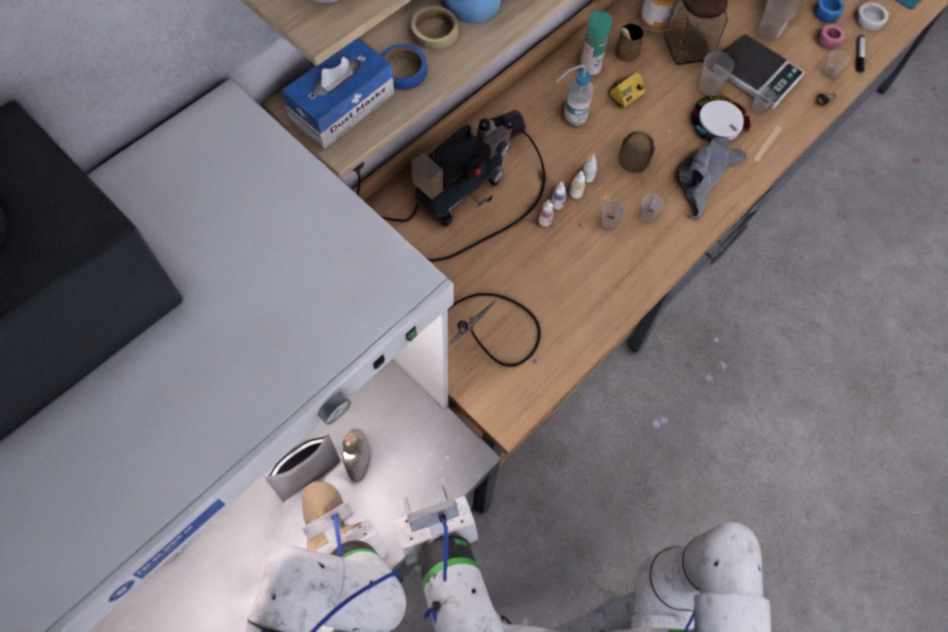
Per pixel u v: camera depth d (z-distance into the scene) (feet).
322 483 5.862
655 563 5.666
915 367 10.167
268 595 4.250
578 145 7.784
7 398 3.869
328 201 4.783
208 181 4.799
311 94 5.275
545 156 7.707
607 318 6.996
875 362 10.168
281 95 5.630
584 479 9.323
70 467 4.029
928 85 12.226
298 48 4.488
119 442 4.097
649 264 7.252
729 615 4.502
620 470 9.392
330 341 4.397
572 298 7.062
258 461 4.143
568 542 9.004
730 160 7.726
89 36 4.248
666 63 8.296
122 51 4.465
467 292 7.033
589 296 7.080
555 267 7.188
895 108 11.995
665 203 7.547
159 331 4.369
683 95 8.123
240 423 4.173
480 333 6.870
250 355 4.337
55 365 3.975
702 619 4.586
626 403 9.754
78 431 4.110
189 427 4.149
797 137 7.968
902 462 9.615
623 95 7.915
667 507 9.233
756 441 9.632
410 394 6.601
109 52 4.406
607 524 9.113
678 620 5.705
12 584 3.780
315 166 4.886
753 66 8.191
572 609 8.699
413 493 6.252
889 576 9.027
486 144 6.950
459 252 7.177
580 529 9.073
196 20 4.709
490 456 6.412
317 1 4.586
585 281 7.142
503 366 6.751
